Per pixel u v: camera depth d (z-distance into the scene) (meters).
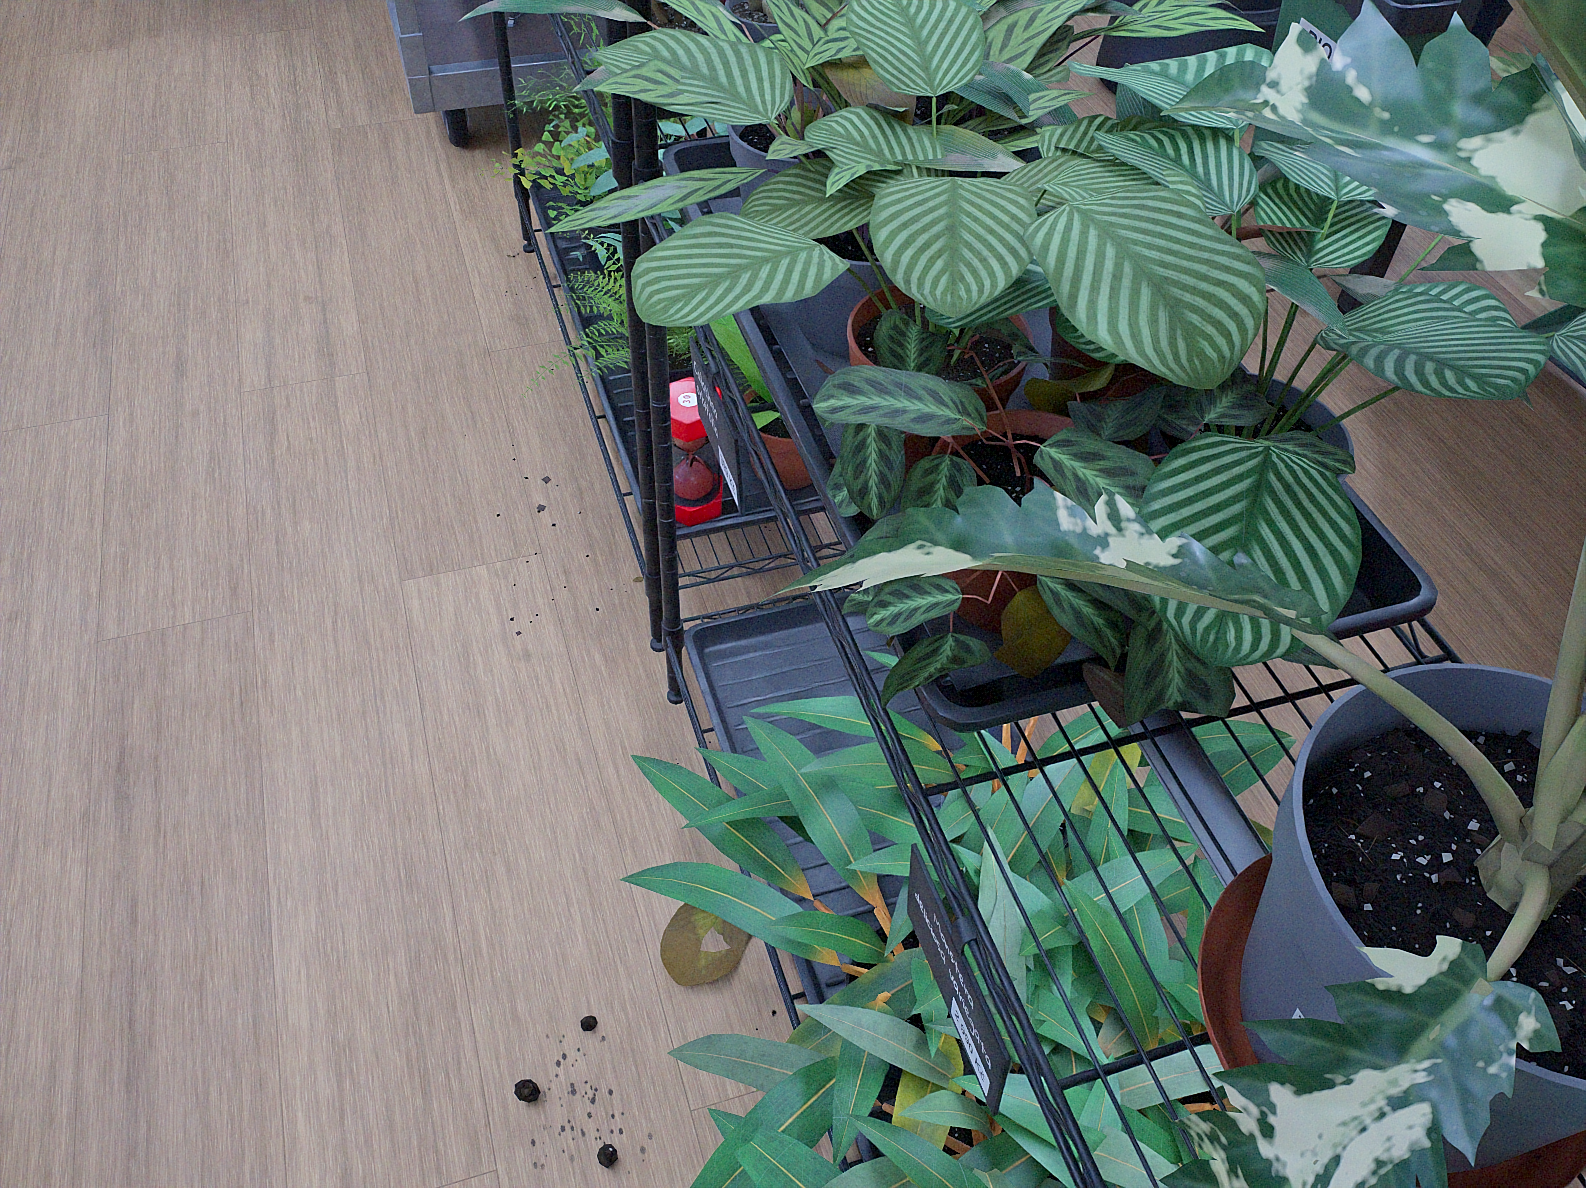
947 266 0.584
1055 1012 0.918
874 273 0.785
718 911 0.985
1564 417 1.953
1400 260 2.231
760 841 1.068
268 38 2.652
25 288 2.042
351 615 1.605
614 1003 1.276
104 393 1.875
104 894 1.336
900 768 0.662
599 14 0.797
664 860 1.387
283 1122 1.187
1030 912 0.973
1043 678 0.682
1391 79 0.473
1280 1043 0.368
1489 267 0.398
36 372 1.903
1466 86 0.456
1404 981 0.365
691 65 0.697
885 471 0.658
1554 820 0.421
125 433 1.818
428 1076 1.221
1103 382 0.691
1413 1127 0.357
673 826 1.416
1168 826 1.031
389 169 2.319
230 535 1.691
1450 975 0.364
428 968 1.294
